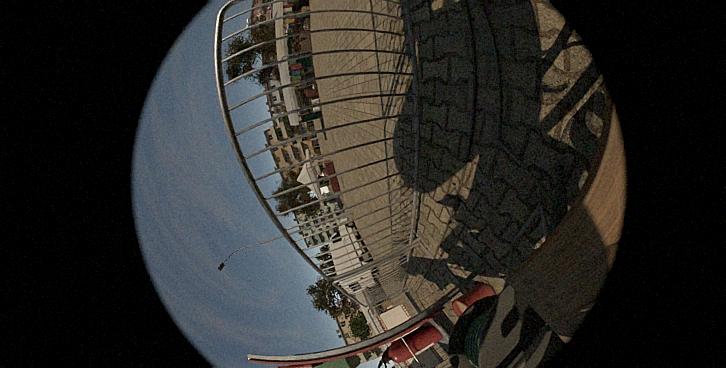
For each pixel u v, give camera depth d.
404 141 1.195
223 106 0.284
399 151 1.328
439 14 0.356
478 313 0.265
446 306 1.259
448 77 0.568
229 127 0.338
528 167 0.368
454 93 0.586
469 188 0.719
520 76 0.255
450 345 0.202
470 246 0.795
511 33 0.170
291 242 0.726
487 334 0.116
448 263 1.081
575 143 0.146
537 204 0.341
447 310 1.252
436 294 1.451
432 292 1.548
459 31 0.352
